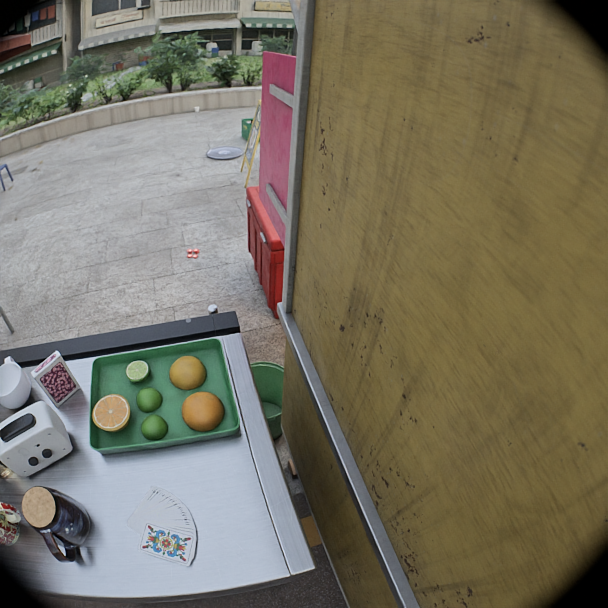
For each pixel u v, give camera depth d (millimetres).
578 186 138
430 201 275
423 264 302
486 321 235
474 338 250
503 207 199
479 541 243
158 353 611
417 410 345
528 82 146
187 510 421
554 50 117
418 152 274
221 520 422
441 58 209
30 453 386
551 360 177
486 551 231
